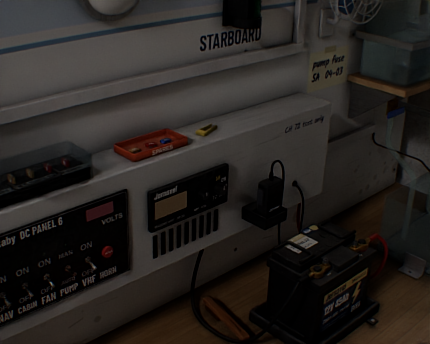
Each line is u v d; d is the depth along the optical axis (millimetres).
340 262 1291
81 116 1110
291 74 1487
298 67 1497
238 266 1605
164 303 1445
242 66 1359
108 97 1118
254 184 1363
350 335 1363
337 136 1721
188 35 1221
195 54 1251
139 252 1185
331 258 1304
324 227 1398
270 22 1374
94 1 1016
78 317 1268
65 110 1082
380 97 1627
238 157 1294
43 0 978
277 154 1385
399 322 1405
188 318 1406
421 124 2026
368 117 1806
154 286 1401
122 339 1331
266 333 1366
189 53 1239
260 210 1329
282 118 1356
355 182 1878
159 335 1349
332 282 1269
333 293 1297
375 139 1878
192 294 1443
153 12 1142
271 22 1376
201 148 1208
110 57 1110
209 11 1237
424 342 1340
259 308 1406
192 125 1298
